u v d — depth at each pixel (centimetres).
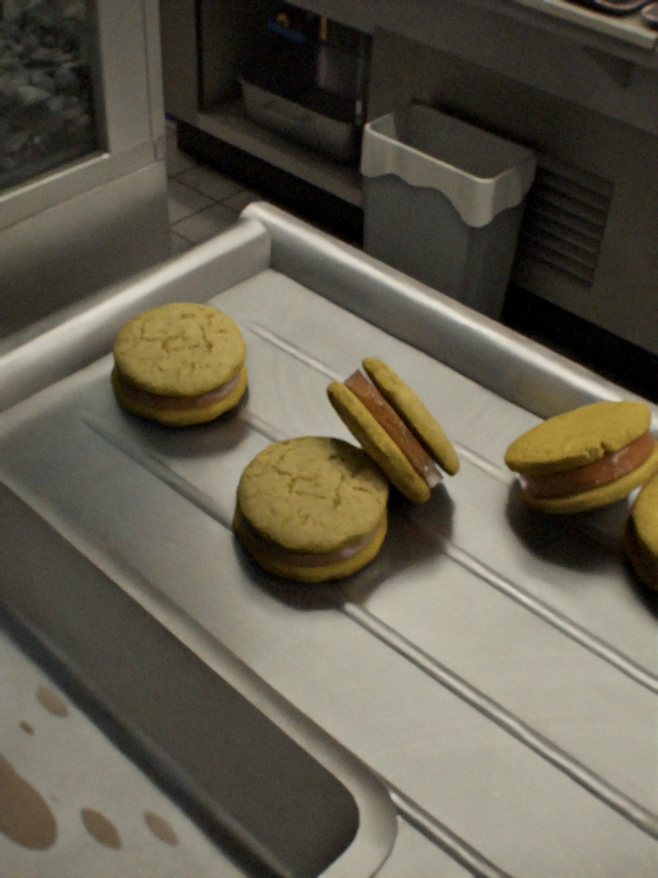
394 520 58.2
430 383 66.7
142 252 75.5
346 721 49.2
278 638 52.4
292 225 74.4
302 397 65.3
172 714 45.5
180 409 62.0
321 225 250.7
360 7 208.0
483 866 44.2
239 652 51.7
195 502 58.6
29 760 46.7
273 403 64.8
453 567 56.1
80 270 72.1
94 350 66.7
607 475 54.8
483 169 203.1
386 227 206.7
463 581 55.4
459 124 202.2
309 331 70.0
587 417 57.6
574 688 50.9
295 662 51.4
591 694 50.7
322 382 66.4
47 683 49.6
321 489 54.5
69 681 49.7
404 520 58.1
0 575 52.2
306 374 66.9
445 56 200.2
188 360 61.7
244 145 248.2
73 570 47.5
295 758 40.7
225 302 71.9
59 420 63.0
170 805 45.5
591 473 54.8
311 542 53.0
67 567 47.8
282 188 254.8
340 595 54.3
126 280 69.2
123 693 47.7
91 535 47.8
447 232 196.9
